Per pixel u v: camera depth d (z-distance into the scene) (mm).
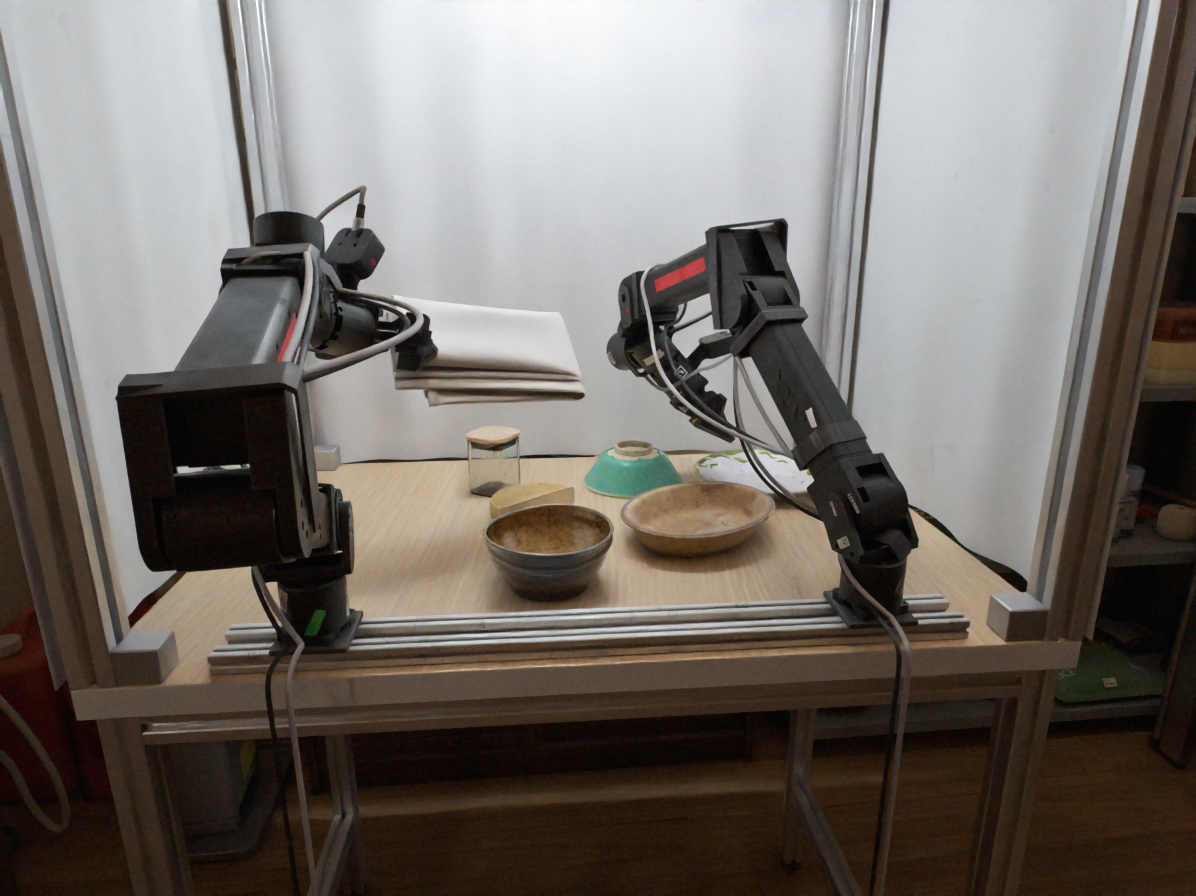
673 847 1629
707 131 1214
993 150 899
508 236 1228
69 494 619
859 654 725
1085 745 1943
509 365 896
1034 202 816
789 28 1180
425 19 1137
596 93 1176
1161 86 601
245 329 487
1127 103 627
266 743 1914
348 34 1129
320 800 1765
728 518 1030
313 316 476
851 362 1303
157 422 405
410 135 1178
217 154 1021
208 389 403
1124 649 2182
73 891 1525
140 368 825
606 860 1596
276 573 673
